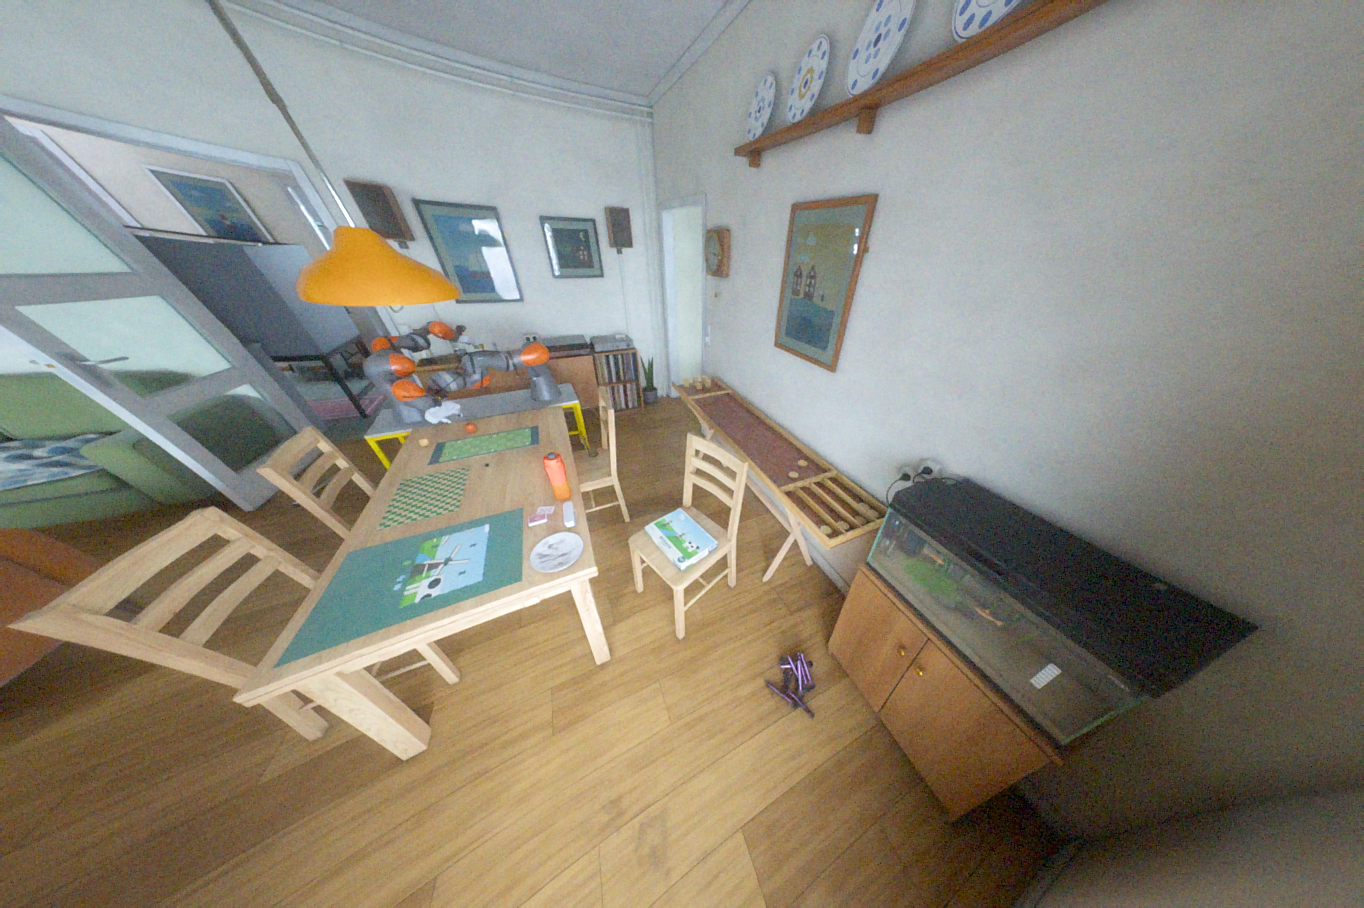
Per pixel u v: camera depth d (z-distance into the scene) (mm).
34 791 1491
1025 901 1151
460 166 2763
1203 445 818
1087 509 993
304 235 4426
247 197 4184
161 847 1333
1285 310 726
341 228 1124
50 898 1294
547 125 2848
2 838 1411
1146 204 818
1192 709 949
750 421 2383
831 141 1472
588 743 1450
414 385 2047
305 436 1732
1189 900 785
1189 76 770
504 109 2720
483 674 1667
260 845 1302
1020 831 1311
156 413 2277
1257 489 785
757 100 1769
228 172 4082
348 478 1885
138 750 1541
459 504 1588
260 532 2445
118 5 2166
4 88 2190
